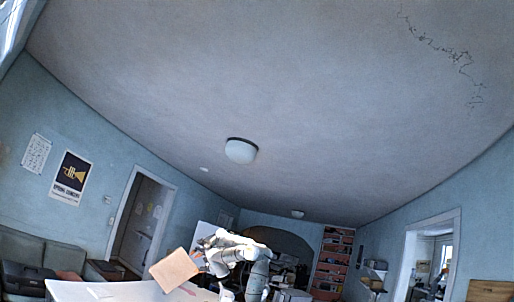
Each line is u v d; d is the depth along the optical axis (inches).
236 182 132.24
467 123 28.68
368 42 24.84
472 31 14.10
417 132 38.59
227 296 79.63
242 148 67.23
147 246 145.54
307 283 215.82
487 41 13.45
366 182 75.13
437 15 15.75
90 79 53.97
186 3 26.08
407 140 42.66
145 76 47.37
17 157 44.46
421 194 71.20
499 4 7.86
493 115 22.72
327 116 44.96
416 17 17.78
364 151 54.09
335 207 130.25
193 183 168.20
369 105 37.12
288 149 66.63
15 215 41.98
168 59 39.78
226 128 64.29
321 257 216.55
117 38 35.06
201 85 46.41
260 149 72.63
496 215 23.84
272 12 25.34
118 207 99.13
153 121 74.37
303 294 109.84
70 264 57.06
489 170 29.54
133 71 46.13
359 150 54.43
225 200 227.06
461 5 12.33
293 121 50.87
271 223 252.17
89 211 80.77
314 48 29.41
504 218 20.68
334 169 71.69
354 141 51.02
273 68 36.15
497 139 26.64
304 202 137.50
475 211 32.96
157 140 95.61
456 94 24.73
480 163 33.93
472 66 18.45
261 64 35.97
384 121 39.78
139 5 26.73
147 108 64.94
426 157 45.95
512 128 20.92
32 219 50.07
